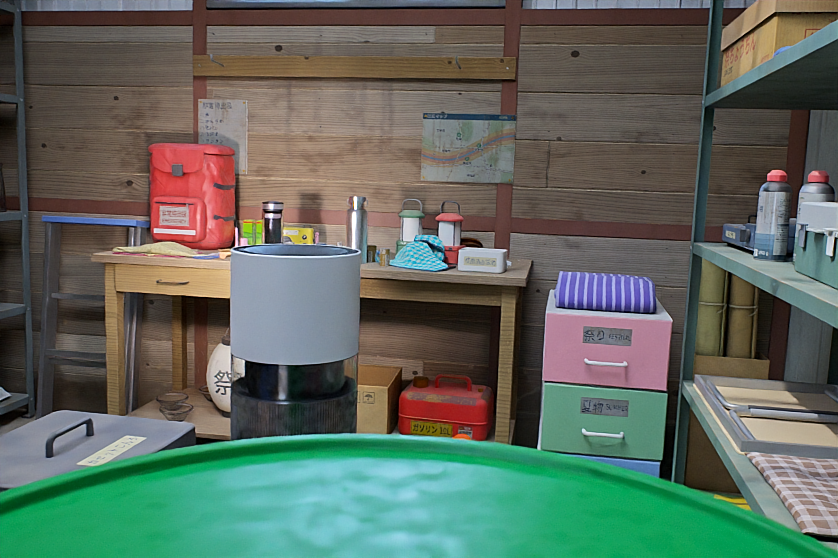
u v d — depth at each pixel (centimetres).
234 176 298.0
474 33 291.0
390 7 296.7
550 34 286.1
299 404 136.6
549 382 247.9
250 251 142.6
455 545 46.7
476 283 243.3
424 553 45.5
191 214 283.6
